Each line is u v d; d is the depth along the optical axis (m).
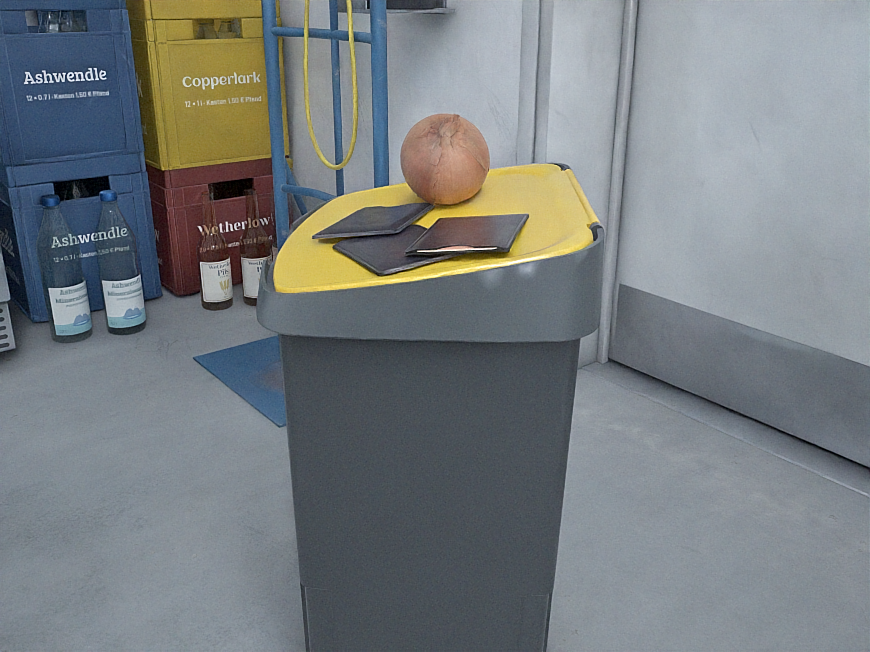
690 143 1.345
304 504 0.624
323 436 0.598
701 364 1.422
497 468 0.600
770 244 1.273
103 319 1.790
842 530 1.102
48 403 1.429
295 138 1.978
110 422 1.367
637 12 1.369
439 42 1.495
